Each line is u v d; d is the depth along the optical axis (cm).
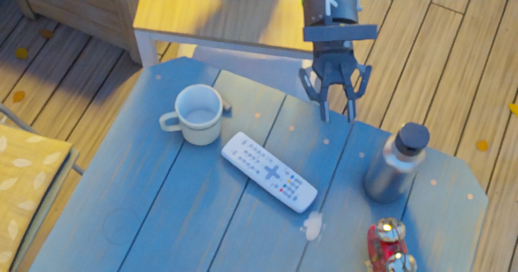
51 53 205.7
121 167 113.0
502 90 206.6
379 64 209.0
